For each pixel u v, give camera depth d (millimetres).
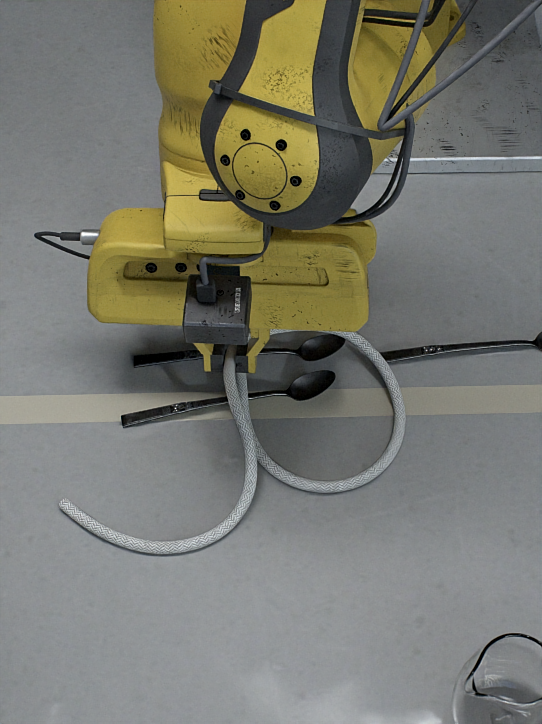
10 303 1130
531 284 1142
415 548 999
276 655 950
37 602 973
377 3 859
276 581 983
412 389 1080
